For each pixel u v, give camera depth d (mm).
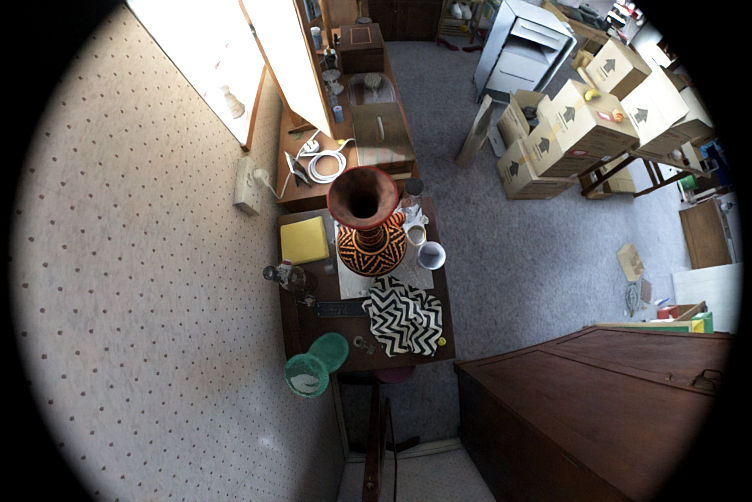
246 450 368
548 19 779
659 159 724
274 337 642
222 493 252
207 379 329
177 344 280
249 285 546
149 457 161
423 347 640
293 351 654
